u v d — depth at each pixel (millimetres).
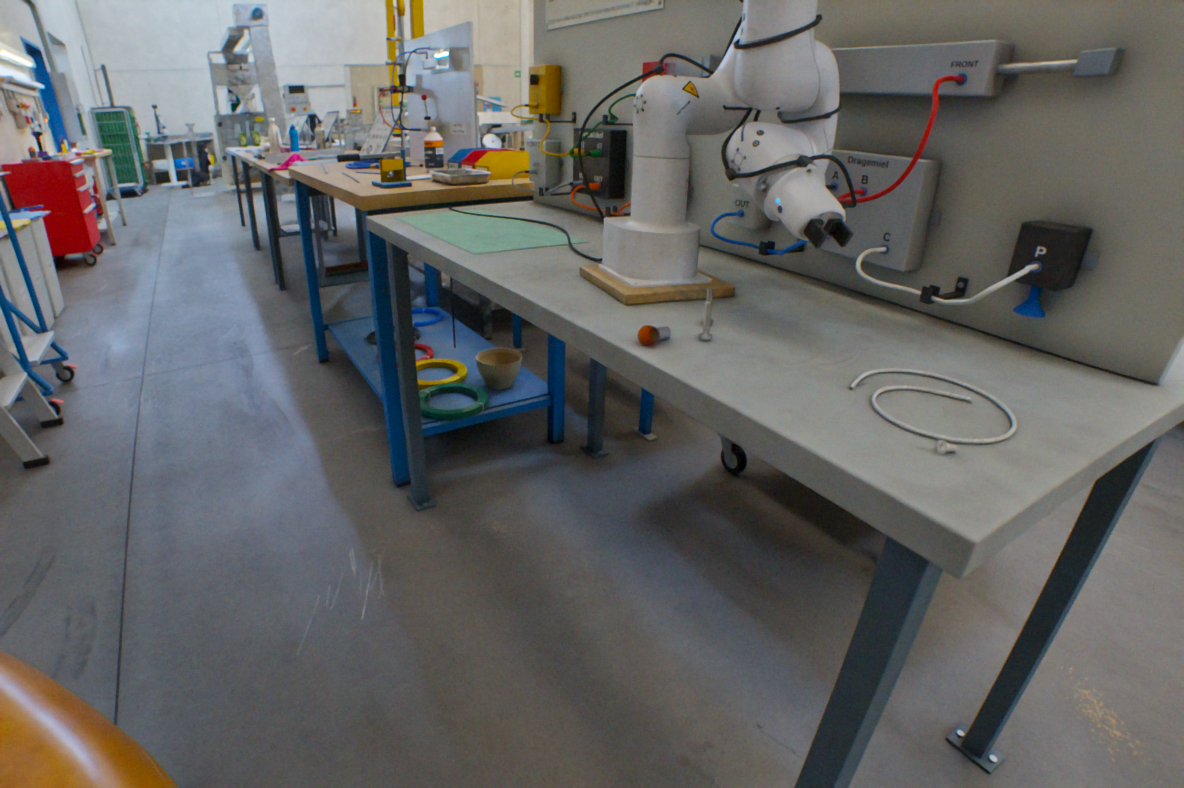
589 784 1081
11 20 5888
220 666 1302
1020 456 480
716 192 1134
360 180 1899
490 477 2030
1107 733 1134
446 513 1850
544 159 1549
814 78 630
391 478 2019
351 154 1625
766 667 1321
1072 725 1150
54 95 7036
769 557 1662
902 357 682
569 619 1466
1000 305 739
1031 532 1723
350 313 3601
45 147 6089
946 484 444
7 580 1517
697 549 1699
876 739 1141
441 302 3251
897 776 1068
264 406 2492
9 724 494
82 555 1619
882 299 898
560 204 1615
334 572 1603
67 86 7135
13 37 5797
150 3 11026
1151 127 576
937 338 744
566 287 920
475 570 1623
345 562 1640
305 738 1152
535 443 2231
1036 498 426
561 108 1508
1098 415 550
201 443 2210
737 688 1272
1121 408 564
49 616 1407
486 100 11346
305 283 4243
